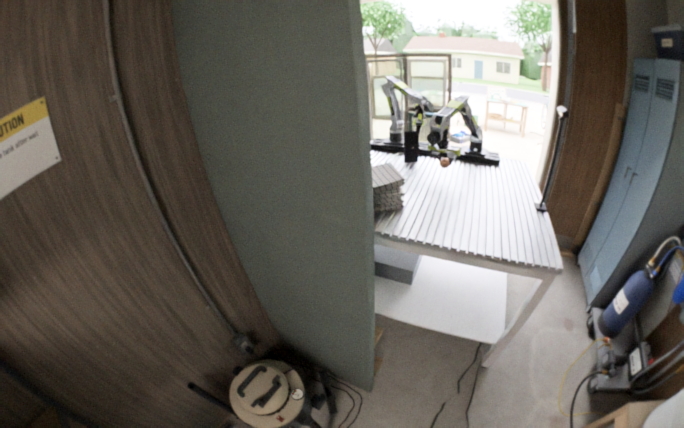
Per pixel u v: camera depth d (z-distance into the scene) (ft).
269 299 3.337
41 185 0.982
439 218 3.233
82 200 1.348
